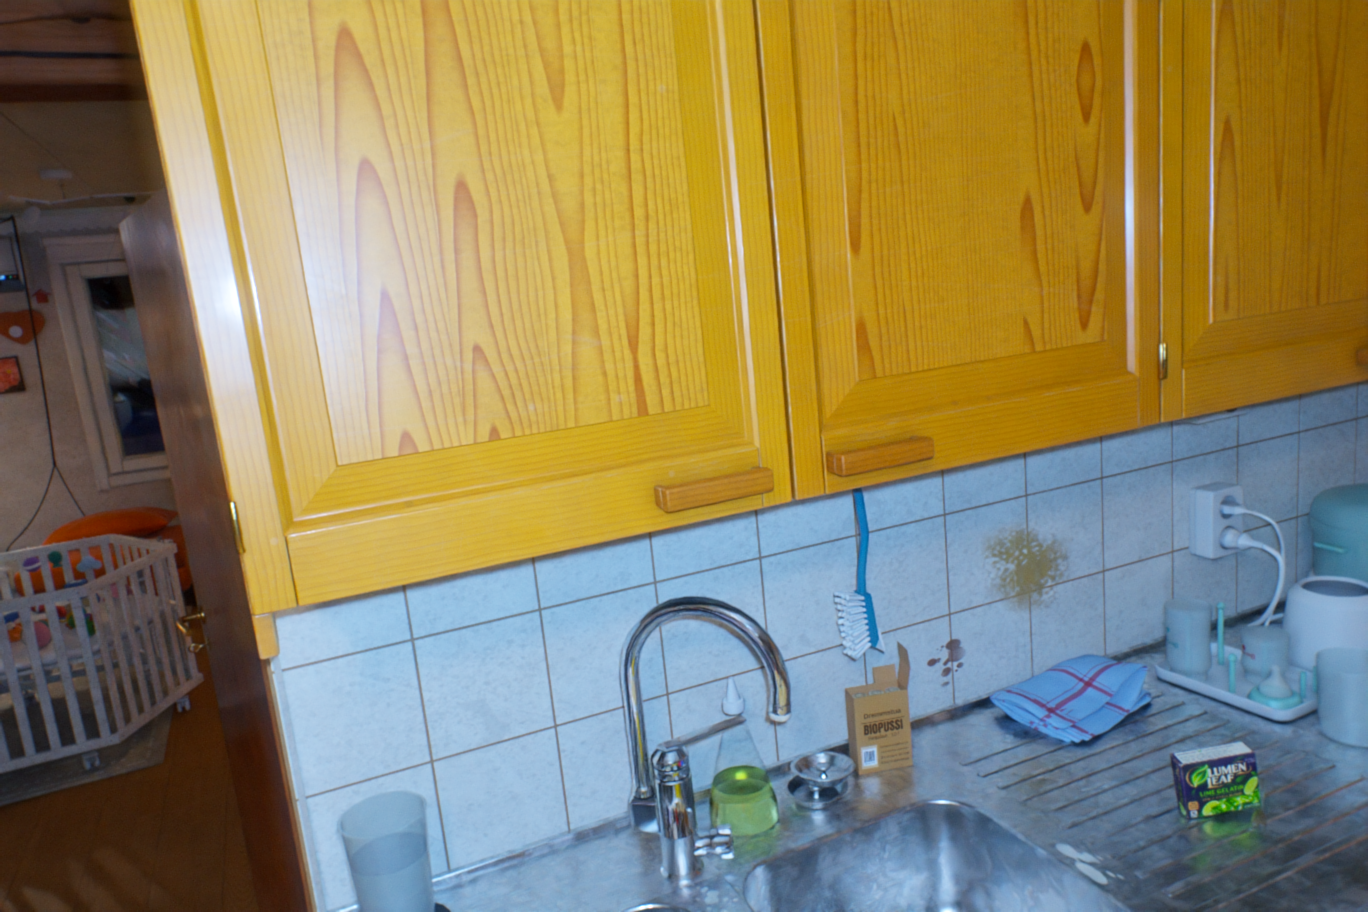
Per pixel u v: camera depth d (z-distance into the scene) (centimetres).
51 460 562.6
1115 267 110.5
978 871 123.7
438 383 81.3
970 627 147.6
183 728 391.4
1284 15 115.0
